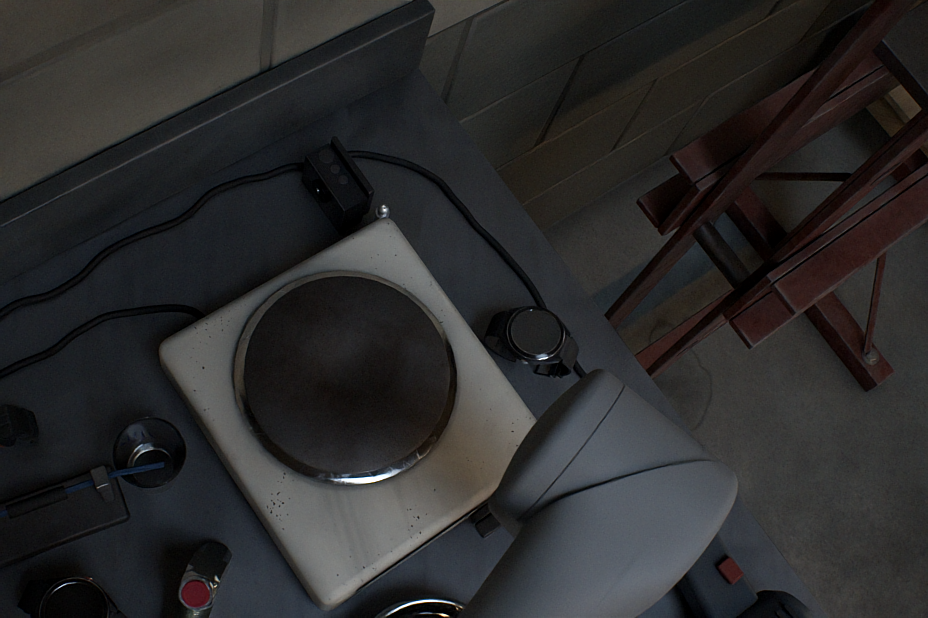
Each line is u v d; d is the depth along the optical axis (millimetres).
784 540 1888
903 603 1888
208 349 829
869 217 1035
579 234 2025
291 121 950
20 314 869
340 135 981
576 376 942
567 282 972
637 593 389
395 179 976
